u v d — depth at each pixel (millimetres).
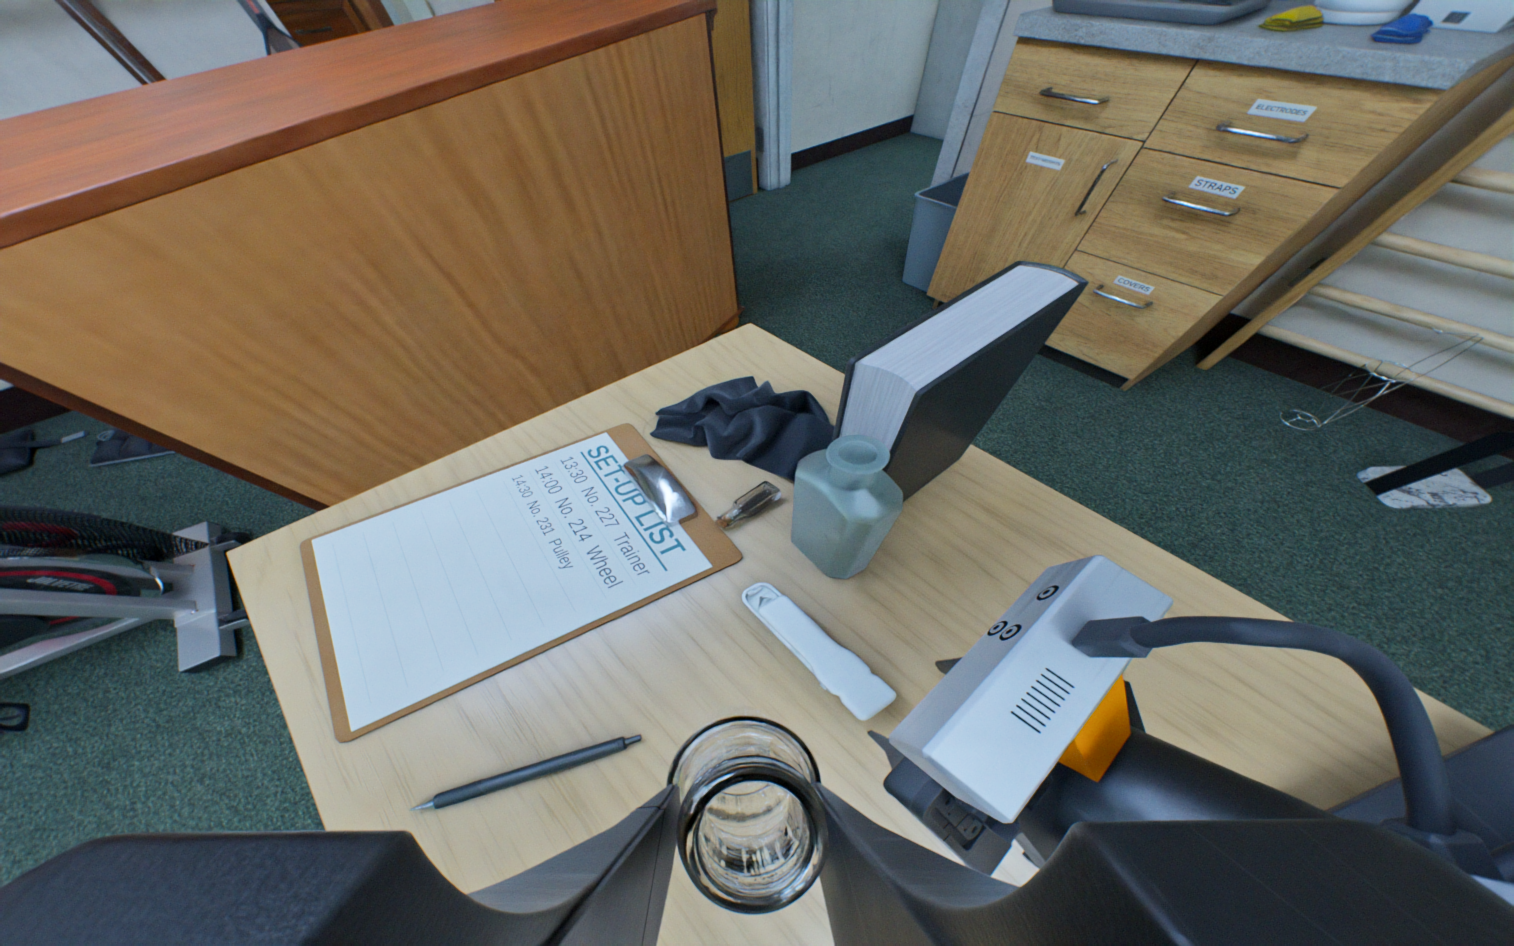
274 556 426
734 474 458
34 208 450
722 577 393
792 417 477
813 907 269
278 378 674
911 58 2495
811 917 266
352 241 666
